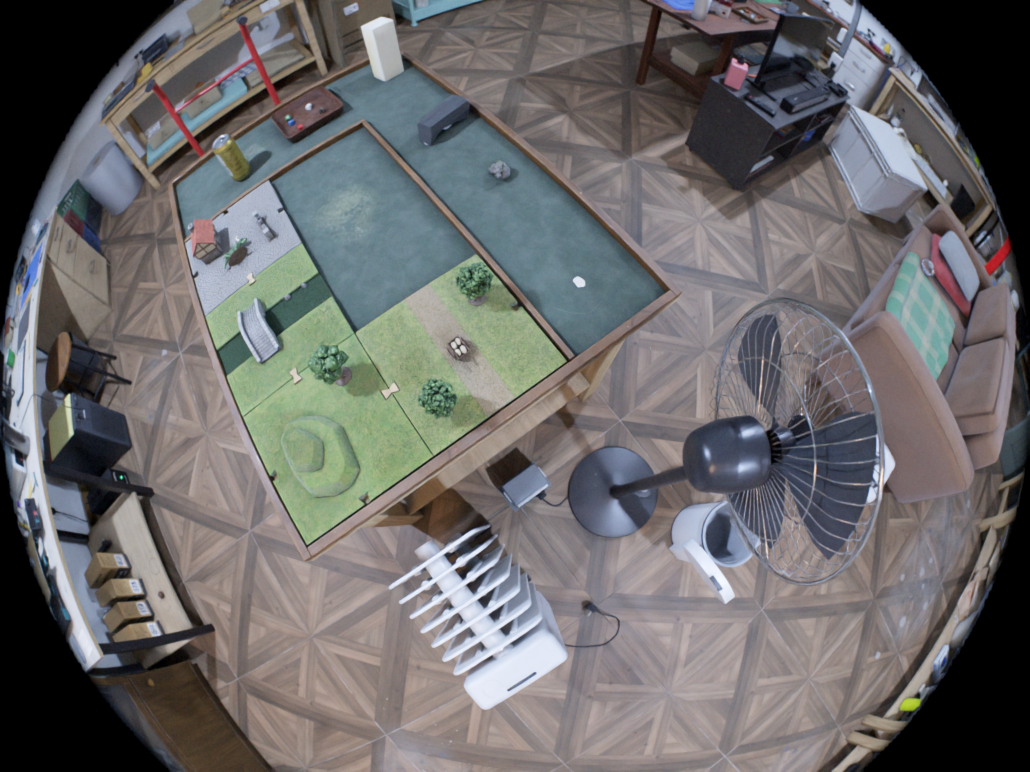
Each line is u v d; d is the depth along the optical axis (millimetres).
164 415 1574
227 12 1373
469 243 899
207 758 816
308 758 1155
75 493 1340
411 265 893
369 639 1335
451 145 1003
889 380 1102
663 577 1399
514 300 844
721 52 1539
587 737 1220
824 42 1306
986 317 1040
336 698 1256
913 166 1562
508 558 1211
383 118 1047
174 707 900
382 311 862
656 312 848
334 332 828
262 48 2133
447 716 1250
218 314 847
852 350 377
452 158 988
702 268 1760
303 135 1026
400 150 1002
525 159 984
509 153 991
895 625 1254
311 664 1294
